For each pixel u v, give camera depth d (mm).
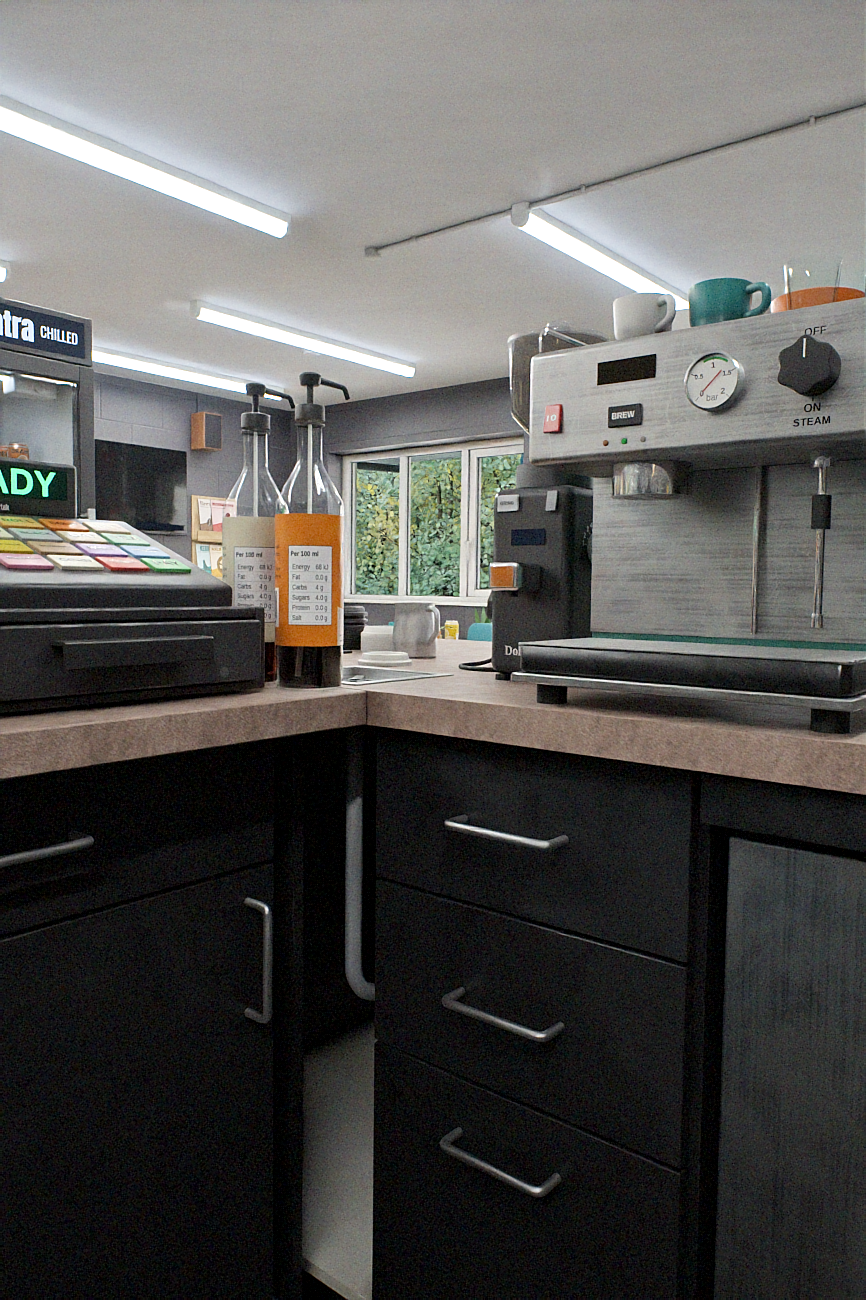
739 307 898
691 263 3751
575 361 933
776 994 837
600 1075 939
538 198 3143
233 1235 1070
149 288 4156
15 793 846
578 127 2656
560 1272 980
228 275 3968
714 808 836
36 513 1092
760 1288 858
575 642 983
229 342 5069
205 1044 1026
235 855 1044
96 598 915
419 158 2860
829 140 2714
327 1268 1246
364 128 2677
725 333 836
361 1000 1941
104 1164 936
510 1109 1012
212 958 1027
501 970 1012
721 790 831
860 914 788
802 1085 825
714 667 837
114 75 2414
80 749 801
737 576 974
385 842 1112
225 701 958
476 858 1027
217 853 1025
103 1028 927
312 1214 1353
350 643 1746
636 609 1049
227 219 3358
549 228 3280
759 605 961
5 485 1061
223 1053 1046
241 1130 1072
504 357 5324
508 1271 1023
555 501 1135
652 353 881
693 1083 896
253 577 1105
